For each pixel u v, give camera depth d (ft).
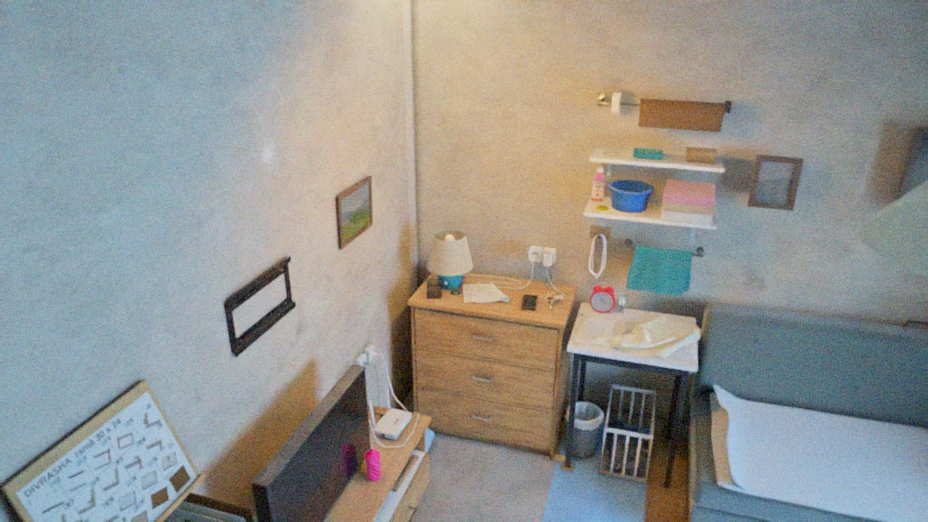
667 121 9.779
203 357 6.848
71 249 5.097
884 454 9.463
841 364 10.121
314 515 7.797
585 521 10.204
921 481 8.936
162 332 6.206
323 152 8.785
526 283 11.762
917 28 9.021
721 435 9.703
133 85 5.498
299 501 7.384
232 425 7.501
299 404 8.981
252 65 7.051
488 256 12.447
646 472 11.096
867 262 10.399
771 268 10.906
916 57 9.154
